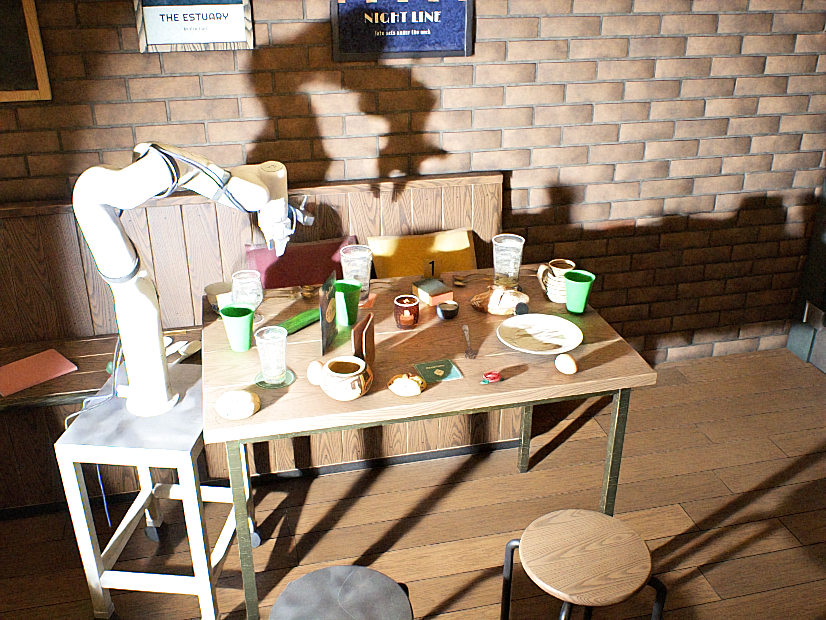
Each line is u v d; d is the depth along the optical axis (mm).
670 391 3283
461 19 2655
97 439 1898
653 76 2914
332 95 2674
